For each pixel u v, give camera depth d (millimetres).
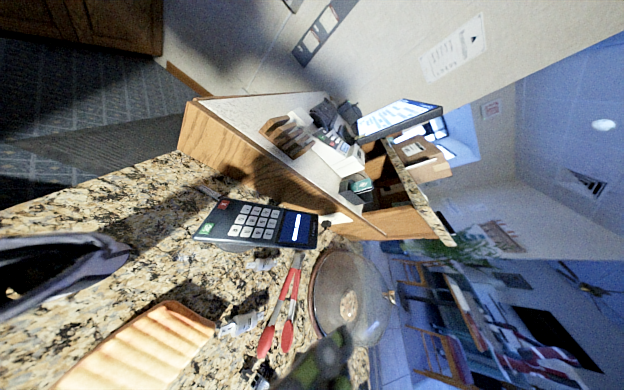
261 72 1029
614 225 1770
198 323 181
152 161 241
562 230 2100
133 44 876
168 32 935
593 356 2840
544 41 706
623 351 2725
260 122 281
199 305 201
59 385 115
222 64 1031
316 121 482
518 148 2411
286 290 277
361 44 825
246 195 336
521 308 3652
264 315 250
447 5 671
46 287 71
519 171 2724
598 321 3044
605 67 1121
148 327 154
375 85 973
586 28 656
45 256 109
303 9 756
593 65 1168
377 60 869
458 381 1318
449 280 1824
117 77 859
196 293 205
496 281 4027
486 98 1993
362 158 431
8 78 581
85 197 177
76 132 640
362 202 392
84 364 125
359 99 1061
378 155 994
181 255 212
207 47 964
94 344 140
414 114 473
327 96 1004
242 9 795
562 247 1991
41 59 672
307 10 757
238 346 209
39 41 689
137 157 745
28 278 134
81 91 717
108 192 192
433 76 881
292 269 310
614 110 1212
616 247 1756
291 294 293
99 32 746
